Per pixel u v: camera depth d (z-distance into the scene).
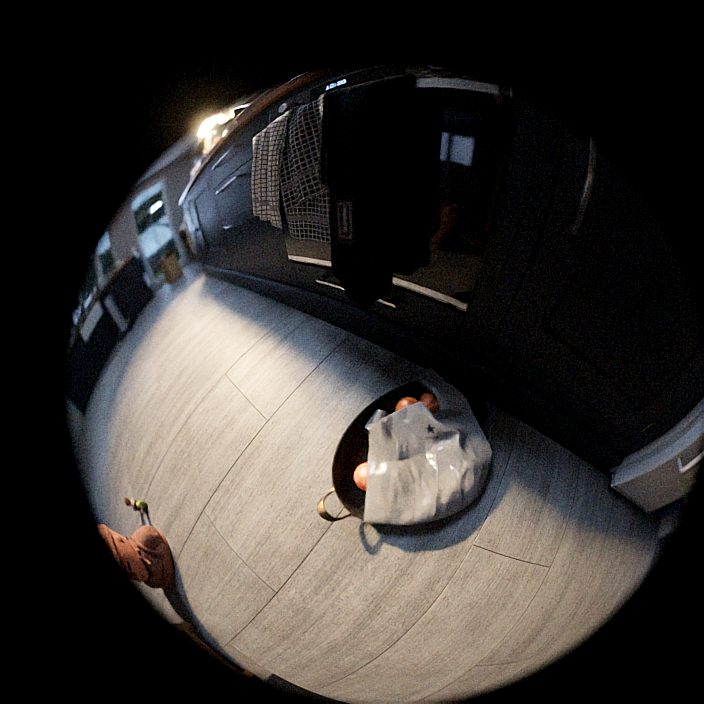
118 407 0.403
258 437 0.457
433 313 0.452
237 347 0.632
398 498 0.330
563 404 0.388
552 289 0.245
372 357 0.611
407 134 0.121
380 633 0.199
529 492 0.391
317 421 0.493
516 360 0.405
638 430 0.223
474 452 0.381
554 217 0.152
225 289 0.922
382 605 0.252
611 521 0.265
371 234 0.256
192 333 0.700
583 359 0.283
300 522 0.355
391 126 0.100
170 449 0.387
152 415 0.438
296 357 0.605
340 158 0.154
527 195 0.156
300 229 0.357
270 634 0.138
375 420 0.443
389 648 0.164
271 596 0.228
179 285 1.209
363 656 0.140
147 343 0.699
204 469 0.383
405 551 0.333
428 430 0.406
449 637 0.178
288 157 0.181
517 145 0.083
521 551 0.305
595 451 0.366
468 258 0.296
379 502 0.323
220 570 0.229
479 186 0.179
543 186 0.121
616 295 0.157
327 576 0.288
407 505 0.326
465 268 0.314
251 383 0.547
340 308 0.596
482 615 0.211
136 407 0.438
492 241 0.254
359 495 0.394
